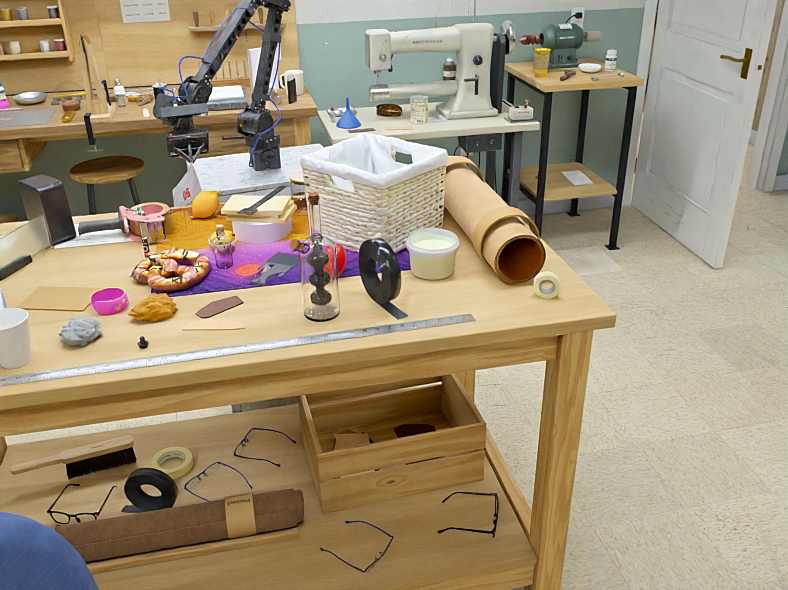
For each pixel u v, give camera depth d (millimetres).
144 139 3676
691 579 2020
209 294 1610
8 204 3674
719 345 3063
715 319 3250
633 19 3941
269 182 2285
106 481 2112
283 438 2270
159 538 1832
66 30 3294
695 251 3821
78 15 3347
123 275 1699
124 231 1869
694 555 2093
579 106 4101
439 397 2344
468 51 3346
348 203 1732
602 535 2166
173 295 1606
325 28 3624
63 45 3344
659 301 3402
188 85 2085
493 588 1875
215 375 1366
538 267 1621
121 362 1374
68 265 1751
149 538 1827
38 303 1578
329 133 3274
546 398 1668
